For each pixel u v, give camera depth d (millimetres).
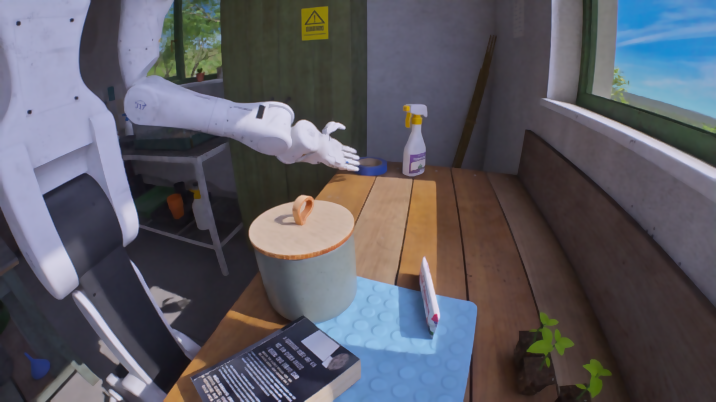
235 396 238
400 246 580
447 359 330
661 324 197
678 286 185
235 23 1247
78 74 251
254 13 1206
